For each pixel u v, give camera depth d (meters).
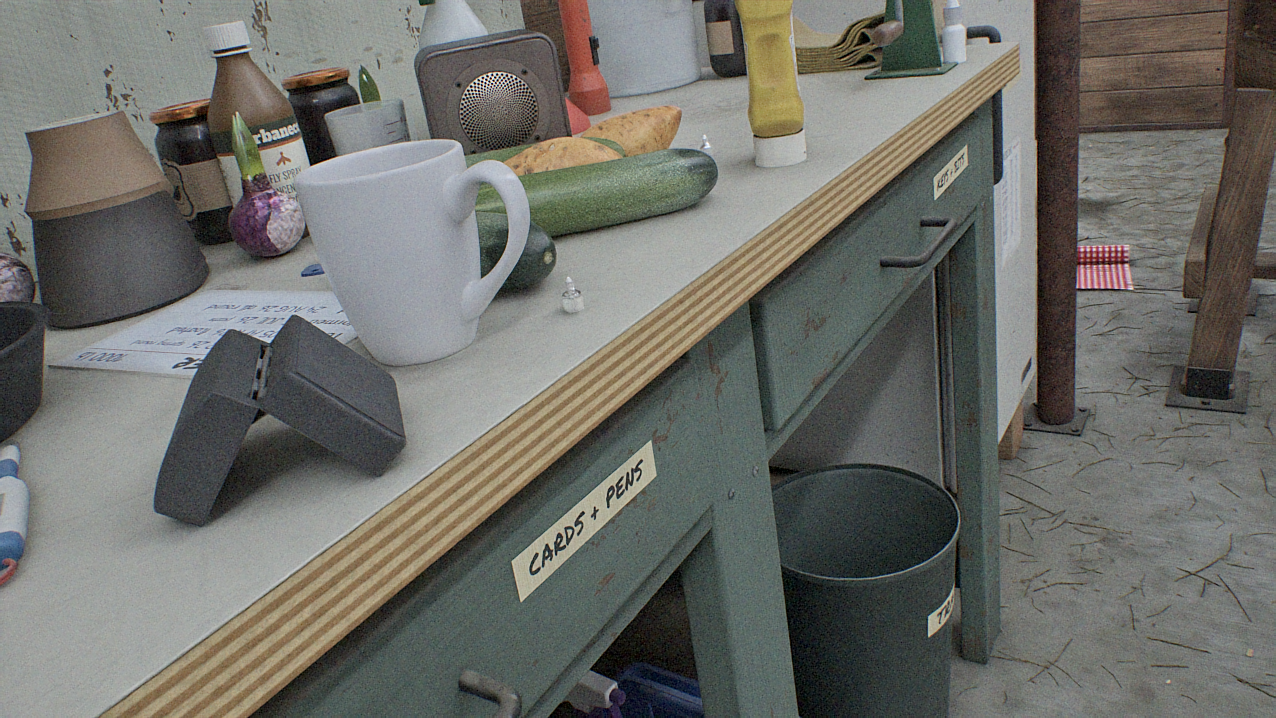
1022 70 1.603
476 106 0.833
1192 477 1.789
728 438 0.662
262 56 0.968
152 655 0.297
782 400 0.713
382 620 0.401
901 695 1.231
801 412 0.770
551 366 0.460
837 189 0.714
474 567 0.441
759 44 0.714
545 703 0.512
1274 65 1.849
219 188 0.807
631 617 0.578
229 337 0.406
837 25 1.362
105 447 0.456
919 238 0.961
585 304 0.534
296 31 0.999
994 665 1.439
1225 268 1.976
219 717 0.310
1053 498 1.802
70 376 0.563
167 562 0.348
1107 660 1.410
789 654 0.786
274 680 0.327
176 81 0.894
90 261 0.654
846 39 1.152
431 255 0.460
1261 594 1.480
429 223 0.455
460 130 0.822
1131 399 2.089
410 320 0.471
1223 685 1.331
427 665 0.420
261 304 0.630
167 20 0.882
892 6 1.057
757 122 0.737
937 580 1.183
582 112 1.083
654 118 0.810
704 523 0.647
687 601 0.702
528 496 0.476
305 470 0.399
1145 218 3.134
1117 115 4.198
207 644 0.304
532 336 0.501
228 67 0.750
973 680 1.418
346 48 1.054
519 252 0.468
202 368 0.398
